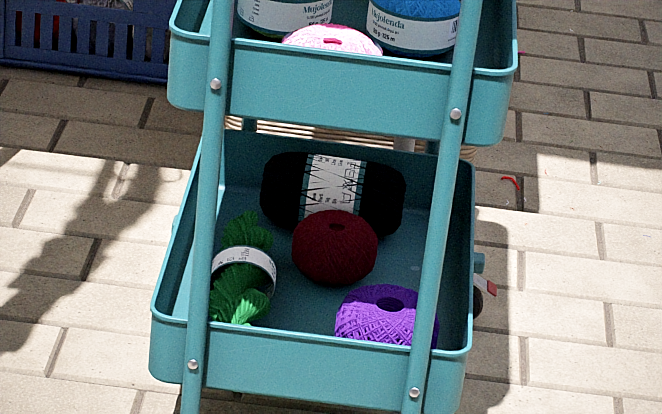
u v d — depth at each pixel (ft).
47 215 7.514
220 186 6.887
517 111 8.847
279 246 6.562
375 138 7.694
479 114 5.277
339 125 5.324
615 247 7.767
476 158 8.342
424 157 6.780
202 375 5.709
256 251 6.162
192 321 5.590
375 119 5.307
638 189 8.263
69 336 6.764
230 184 6.886
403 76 5.240
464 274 6.338
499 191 8.093
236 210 6.756
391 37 5.720
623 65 9.421
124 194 7.729
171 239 6.061
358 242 6.283
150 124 8.305
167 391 6.551
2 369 6.559
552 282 7.461
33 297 6.972
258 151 6.816
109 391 6.494
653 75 9.358
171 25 5.255
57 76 8.637
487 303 7.266
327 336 5.651
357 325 5.786
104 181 7.803
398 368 5.684
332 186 6.529
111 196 7.714
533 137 8.591
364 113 5.301
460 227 6.806
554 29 9.733
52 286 7.053
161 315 5.659
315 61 5.238
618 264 7.639
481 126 5.294
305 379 5.726
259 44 5.219
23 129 8.143
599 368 6.941
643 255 7.731
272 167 6.580
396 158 6.790
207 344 5.693
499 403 6.677
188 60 5.265
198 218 5.432
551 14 9.912
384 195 6.524
